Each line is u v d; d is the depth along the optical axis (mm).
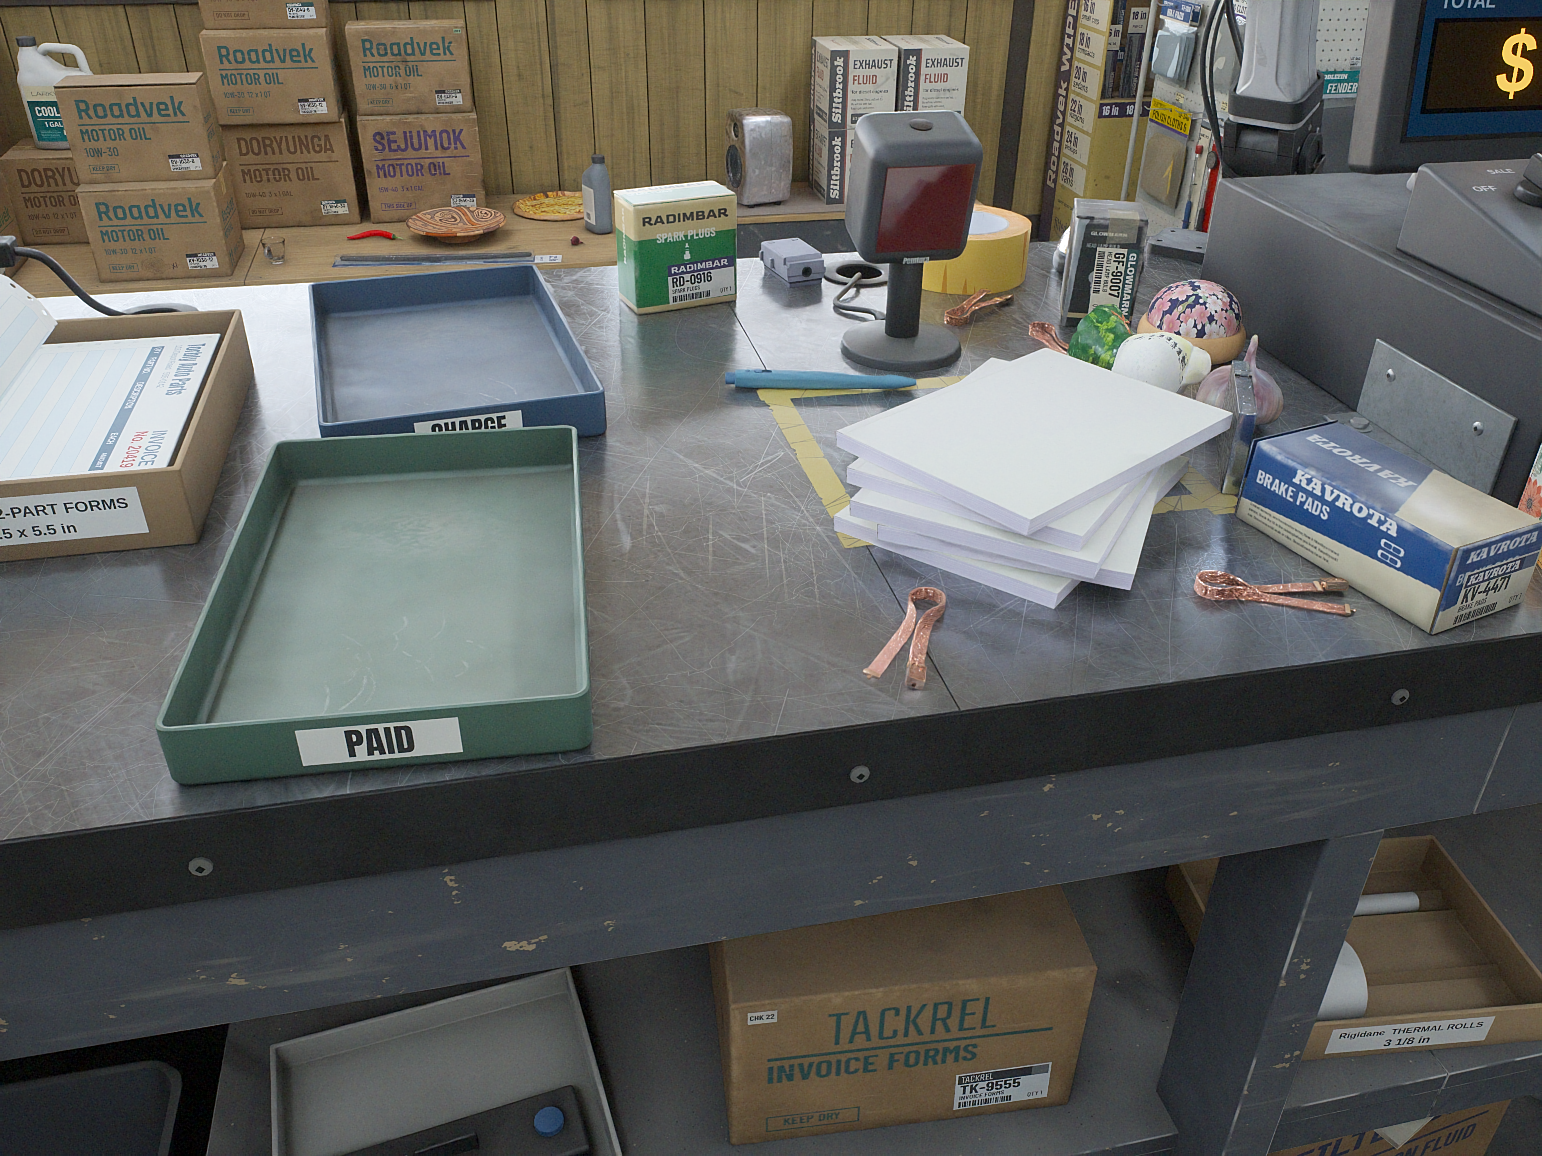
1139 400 811
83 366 871
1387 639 676
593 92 4076
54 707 606
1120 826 694
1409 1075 1019
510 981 1085
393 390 926
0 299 850
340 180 3776
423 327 1036
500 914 622
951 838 668
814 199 4169
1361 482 714
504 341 1012
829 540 756
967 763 634
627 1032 1042
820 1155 950
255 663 633
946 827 663
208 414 798
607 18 3971
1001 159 4520
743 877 648
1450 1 894
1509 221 809
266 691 614
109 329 920
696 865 636
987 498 693
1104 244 1033
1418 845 1196
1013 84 4388
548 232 3813
